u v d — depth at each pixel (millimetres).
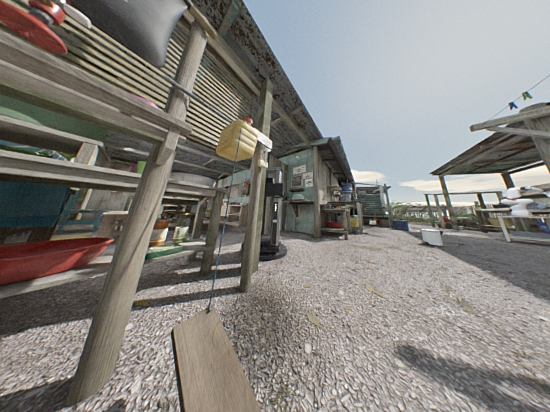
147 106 238
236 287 617
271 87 1147
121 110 239
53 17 225
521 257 1216
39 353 321
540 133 805
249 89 1114
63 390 259
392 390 273
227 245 1328
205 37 541
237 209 3478
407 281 719
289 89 1275
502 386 284
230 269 800
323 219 2458
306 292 595
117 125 284
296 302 528
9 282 348
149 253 550
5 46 146
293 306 505
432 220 4201
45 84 191
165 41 350
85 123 466
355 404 251
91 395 253
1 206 480
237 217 3453
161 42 337
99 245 487
